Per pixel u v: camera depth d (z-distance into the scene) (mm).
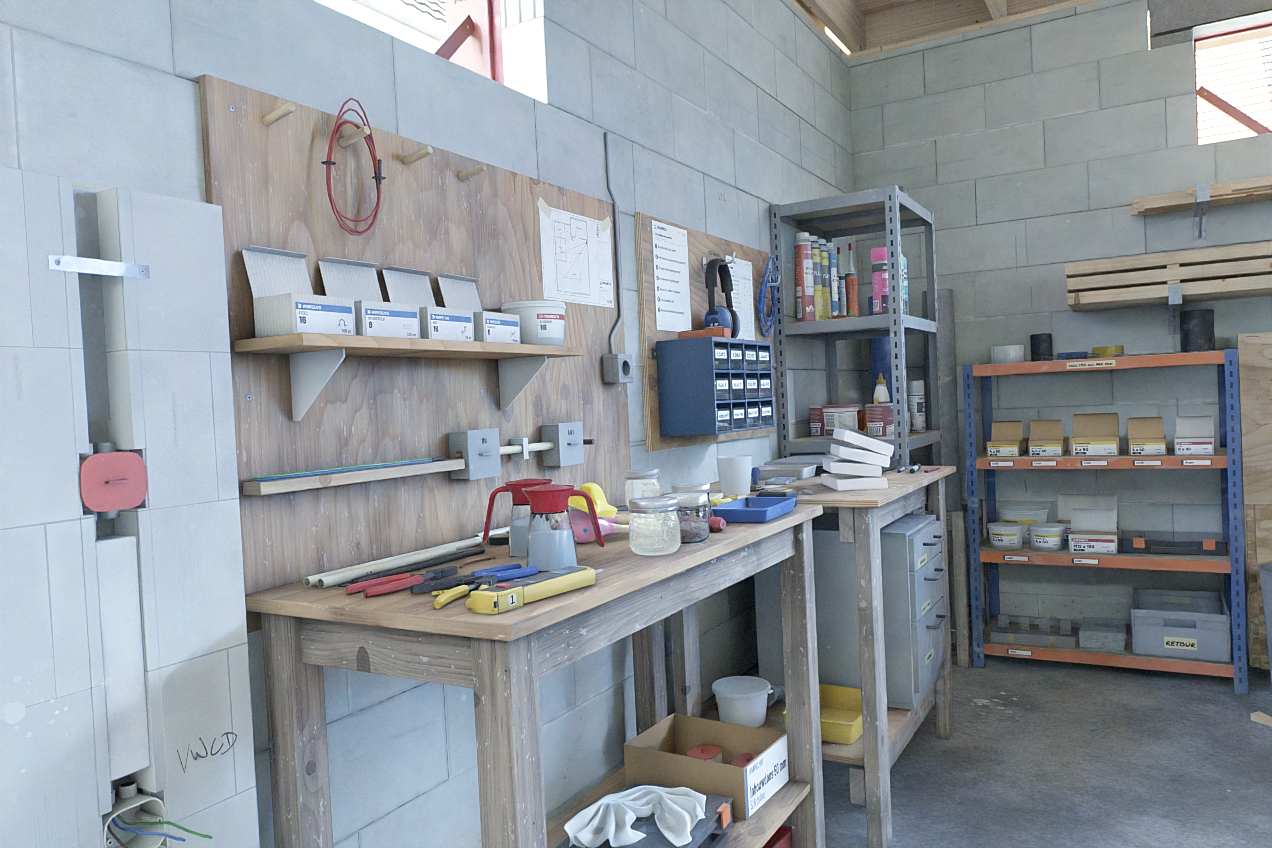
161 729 1137
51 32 1142
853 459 2350
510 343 1664
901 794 2493
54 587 1032
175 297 1170
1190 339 3398
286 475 1378
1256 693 3145
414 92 1704
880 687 2194
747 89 3118
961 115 3937
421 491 1664
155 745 1130
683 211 2667
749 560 1803
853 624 2589
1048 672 3480
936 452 3579
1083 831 2240
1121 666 3323
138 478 1119
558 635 1229
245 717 1241
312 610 1245
